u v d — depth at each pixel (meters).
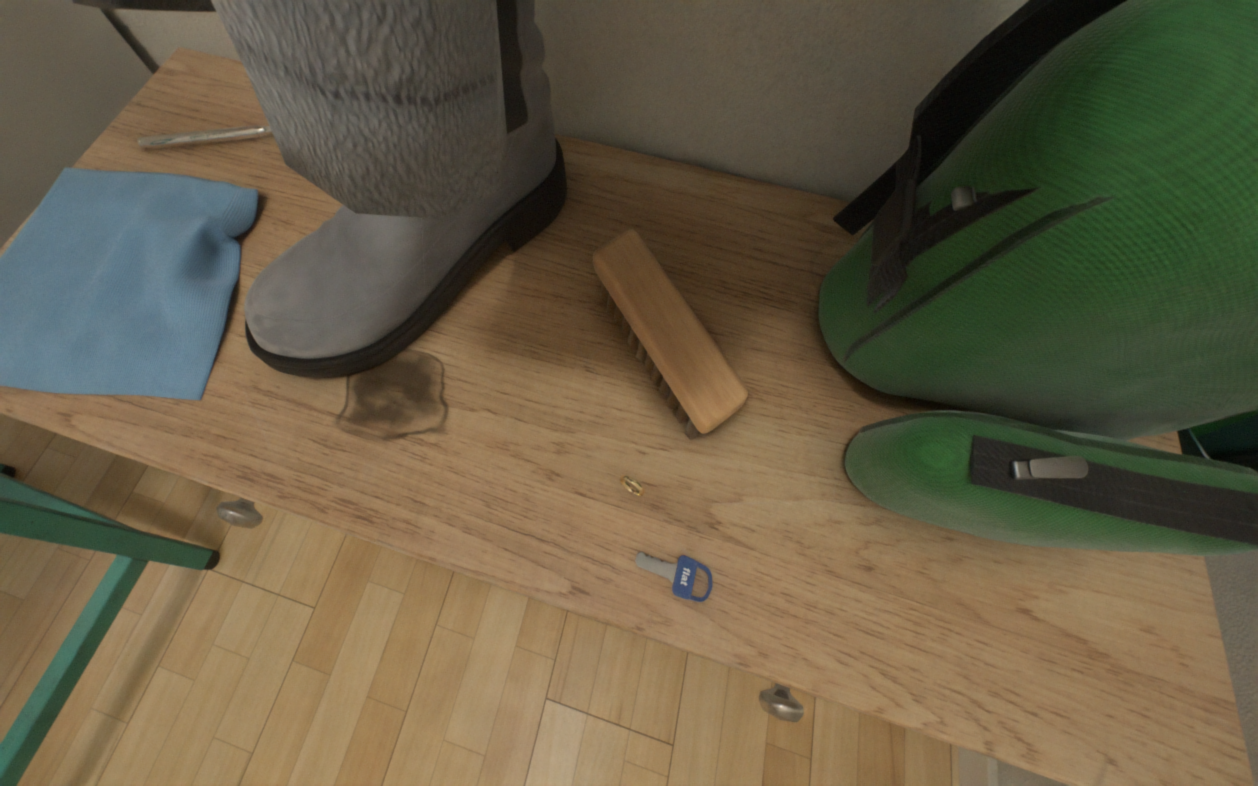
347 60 0.052
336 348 0.331
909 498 0.256
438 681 0.690
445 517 0.314
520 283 0.382
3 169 0.439
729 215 0.409
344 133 0.058
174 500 0.786
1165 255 0.146
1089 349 0.191
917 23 0.313
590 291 0.379
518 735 0.666
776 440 0.334
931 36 0.317
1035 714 0.273
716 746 0.661
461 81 0.061
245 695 0.683
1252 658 0.381
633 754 0.658
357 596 0.732
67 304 0.369
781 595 0.296
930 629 0.289
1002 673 0.281
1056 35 0.196
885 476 0.259
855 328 0.281
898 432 0.245
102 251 0.392
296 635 0.712
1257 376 0.185
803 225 0.405
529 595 0.297
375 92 0.056
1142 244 0.147
